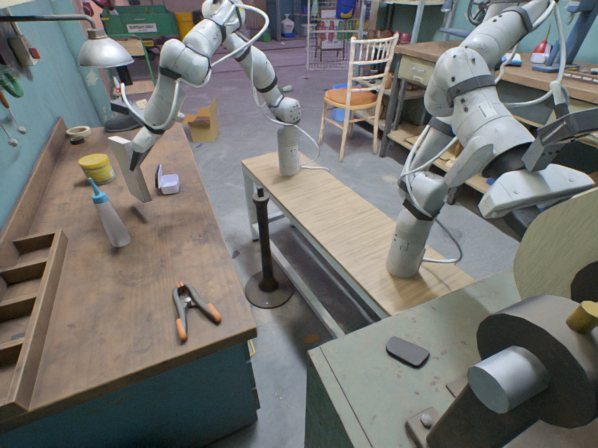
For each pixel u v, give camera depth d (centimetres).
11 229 86.0
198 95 419.6
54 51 179.4
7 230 84.1
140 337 66.8
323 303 148.9
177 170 125.6
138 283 78.7
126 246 89.7
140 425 77.1
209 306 70.3
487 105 43.5
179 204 106.5
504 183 38.9
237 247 180.4
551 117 143.5
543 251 29.2
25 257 86.3
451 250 178.0
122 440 77.9
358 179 241.8
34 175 108.1
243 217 203.3
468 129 44.6
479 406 25.4
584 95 129.3
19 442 62.6
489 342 22.2
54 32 190.7
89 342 66.0
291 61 593.6
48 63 162.8
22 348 60.3
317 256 174.3
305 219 115.0
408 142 243.4
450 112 51.6
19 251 86.9
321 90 437.6
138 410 72.9
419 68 206.2
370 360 44.0
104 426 71.2
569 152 185.8
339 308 146.6
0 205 87.4
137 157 83.3
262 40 773.6
